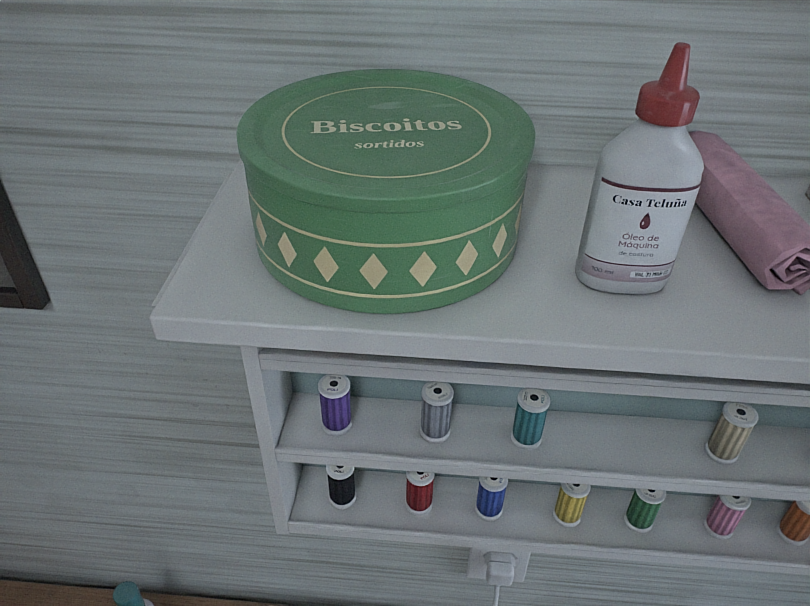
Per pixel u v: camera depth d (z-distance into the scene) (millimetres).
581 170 494
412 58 462
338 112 397
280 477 644
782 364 346
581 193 468
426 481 670
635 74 456
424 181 335
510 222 371
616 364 355
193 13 455
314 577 927
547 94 470
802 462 616
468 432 638
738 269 402
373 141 368
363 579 920
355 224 328
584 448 625
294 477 710
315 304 371
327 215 329
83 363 687
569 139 490
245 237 421
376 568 898
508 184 348
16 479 833
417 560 877
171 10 454
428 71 467
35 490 845
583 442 630
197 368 677
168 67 480
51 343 672
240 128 372
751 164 491
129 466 796
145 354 670
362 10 444
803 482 599
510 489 731
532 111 479
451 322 361
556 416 654
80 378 702
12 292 614
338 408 609
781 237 365
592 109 474
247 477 790
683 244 421
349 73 437
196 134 512
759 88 455
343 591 946
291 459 620
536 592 903
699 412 646
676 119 316
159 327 365
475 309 370
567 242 421
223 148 518
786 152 483
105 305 633
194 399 708
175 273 391
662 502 720
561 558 845
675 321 364
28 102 506
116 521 876
